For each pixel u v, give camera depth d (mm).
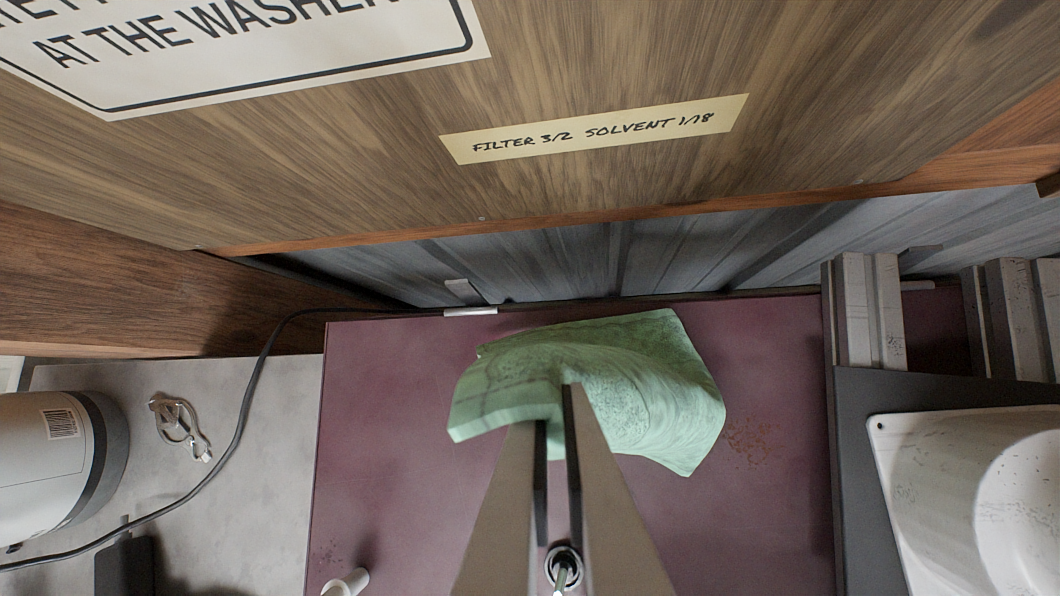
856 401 308
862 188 410
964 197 535
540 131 275
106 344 428
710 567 341
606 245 720
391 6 180
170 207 377
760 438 355
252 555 452
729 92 242
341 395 435
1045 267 309
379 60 210
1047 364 301
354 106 245
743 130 281
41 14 179
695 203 435
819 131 285
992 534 219
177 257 506
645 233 638
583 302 1165
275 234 452
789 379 360
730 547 341
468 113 255
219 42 196
